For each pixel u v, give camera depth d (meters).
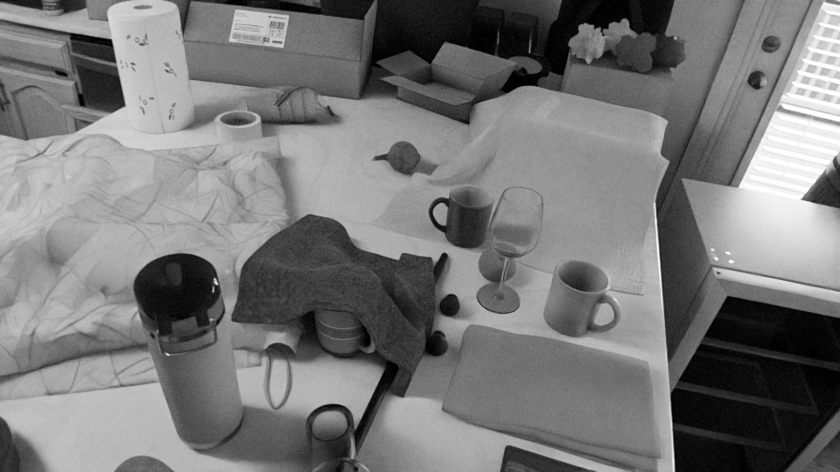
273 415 0.710
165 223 0.861
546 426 0.729
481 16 1.915
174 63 1.232
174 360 0.554
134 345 0.771
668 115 2.131
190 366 0.564
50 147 1.024
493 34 1.920
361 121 1.471
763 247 1.261
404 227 1.083
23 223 0.867
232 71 1.554
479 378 0.783
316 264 0.885
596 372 0.803
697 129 2.112
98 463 0.628
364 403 0.739
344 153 1.313
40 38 1.989
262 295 0.783
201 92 1.513
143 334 0.760
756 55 1.926
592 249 1.088
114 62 1.940
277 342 0.756
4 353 0.694
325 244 0.935
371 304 0.740
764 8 1.827
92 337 0.738
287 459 0.663
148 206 0.904
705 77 2.018
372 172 1.253
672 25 1.952
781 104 2.080
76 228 0.767
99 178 0.903
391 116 1.518
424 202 1.168
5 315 0.728
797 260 1.231
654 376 0.832
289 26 1.525
